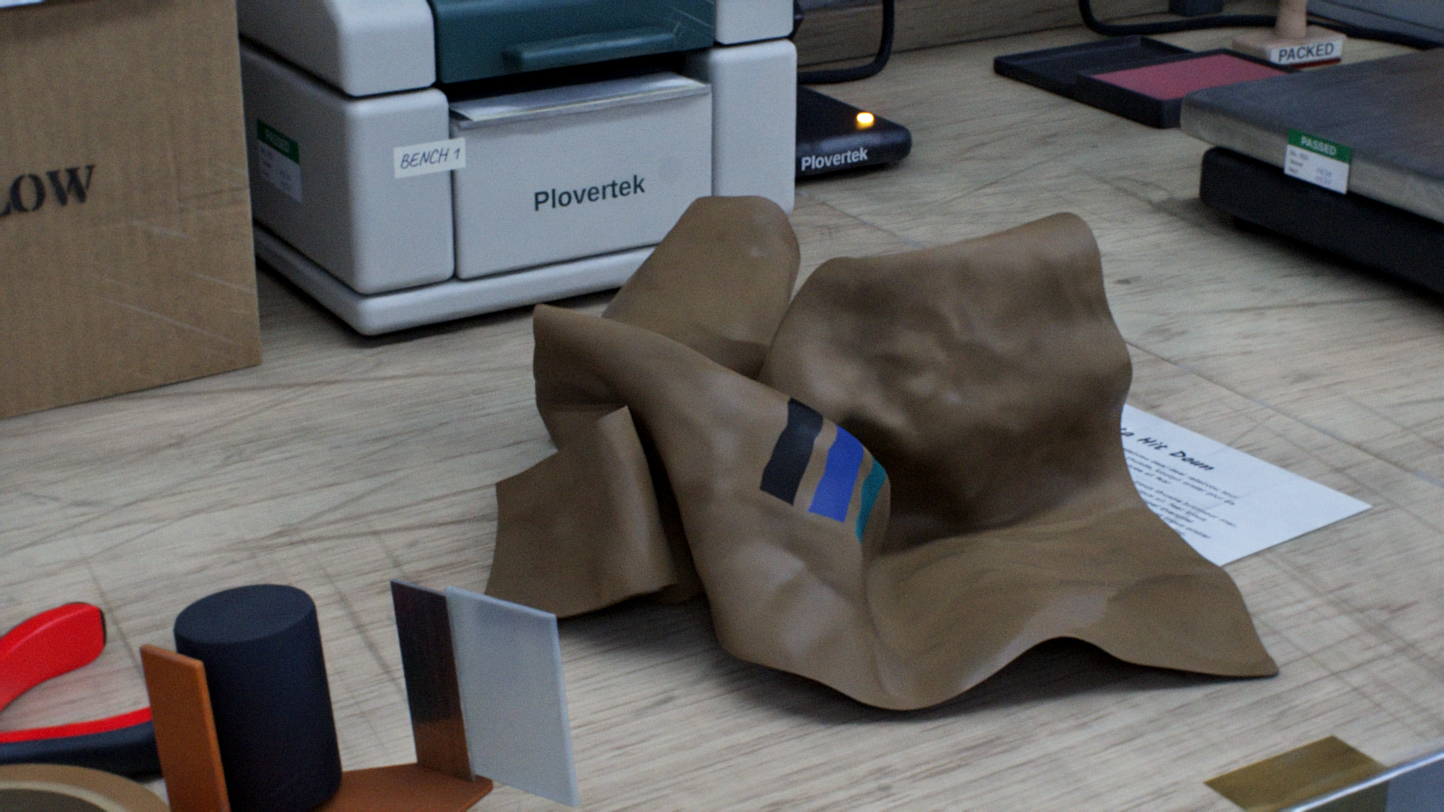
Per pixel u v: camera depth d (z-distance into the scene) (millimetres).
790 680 685
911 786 631
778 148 1001
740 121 986
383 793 597
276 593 591
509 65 925
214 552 762
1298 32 1354
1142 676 688
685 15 960
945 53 1388
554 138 942
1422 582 745
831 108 1188
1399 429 861
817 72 1313
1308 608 728
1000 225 1084
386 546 766
